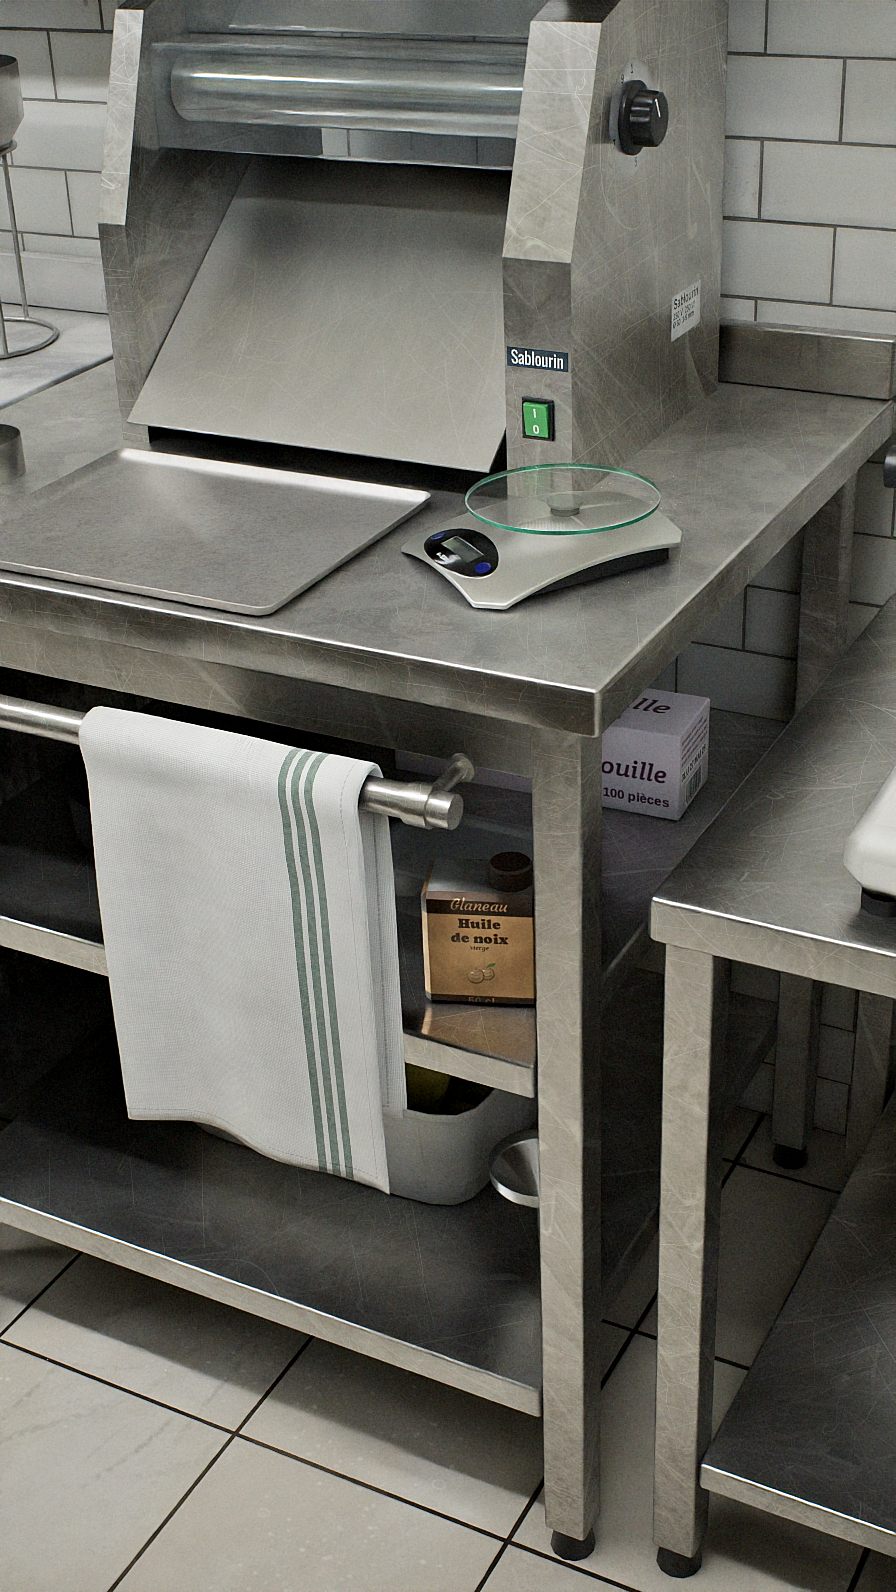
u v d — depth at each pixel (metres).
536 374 1.594
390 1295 1.811
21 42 2.162
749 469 1.690
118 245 1.731
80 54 2.133
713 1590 1.749
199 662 1.521
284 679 1.488
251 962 1.462
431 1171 1.894
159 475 1.729
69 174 2.211
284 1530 1.826
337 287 1.761
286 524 1.610
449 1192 1.907
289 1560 1.795
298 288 1.775
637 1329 2.037
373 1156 1.505
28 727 1.484
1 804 2.076
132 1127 2.045
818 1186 2.224
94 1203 1.940
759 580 2.031
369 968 1.417
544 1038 1.513
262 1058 1.507
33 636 1.593
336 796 1.357
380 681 1.400
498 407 1.643
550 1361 1.675
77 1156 2.006
